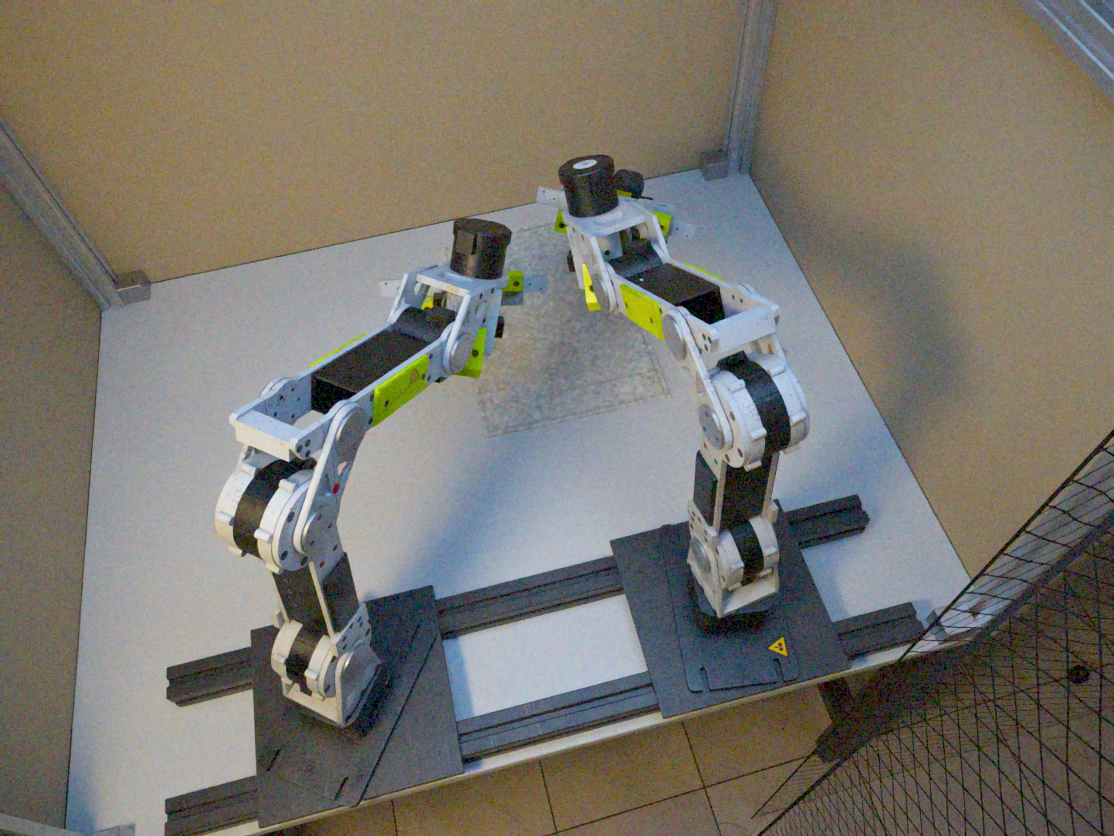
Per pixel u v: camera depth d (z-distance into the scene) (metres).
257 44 1.148
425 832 1.687
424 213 1.457
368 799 0.938
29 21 1.056
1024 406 0.897
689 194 1.488
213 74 1.167
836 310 1.288
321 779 0.938
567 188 0.923
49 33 1.073
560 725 0.972
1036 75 0.771
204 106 1.202
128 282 1.391
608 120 1.391
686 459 1.199
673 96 1.383
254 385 1.309
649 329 0.807
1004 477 0.962
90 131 1.192
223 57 1.151
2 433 1.038
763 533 0.884
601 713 0.977
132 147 1.227
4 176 1.173
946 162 0.932
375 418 0.744
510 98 1.312
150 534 1.178
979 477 1.011
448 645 1.071
